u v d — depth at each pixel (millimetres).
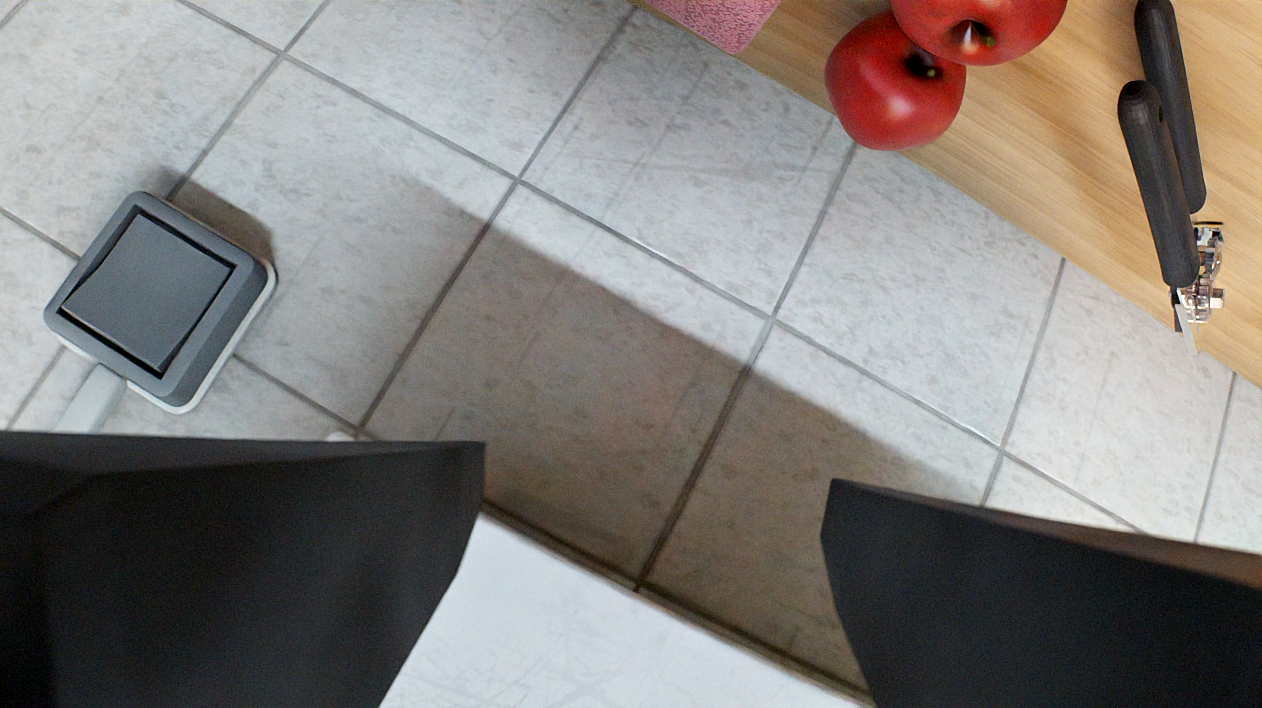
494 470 373
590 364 394
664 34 451
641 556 375
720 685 230
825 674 376
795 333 418
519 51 432
